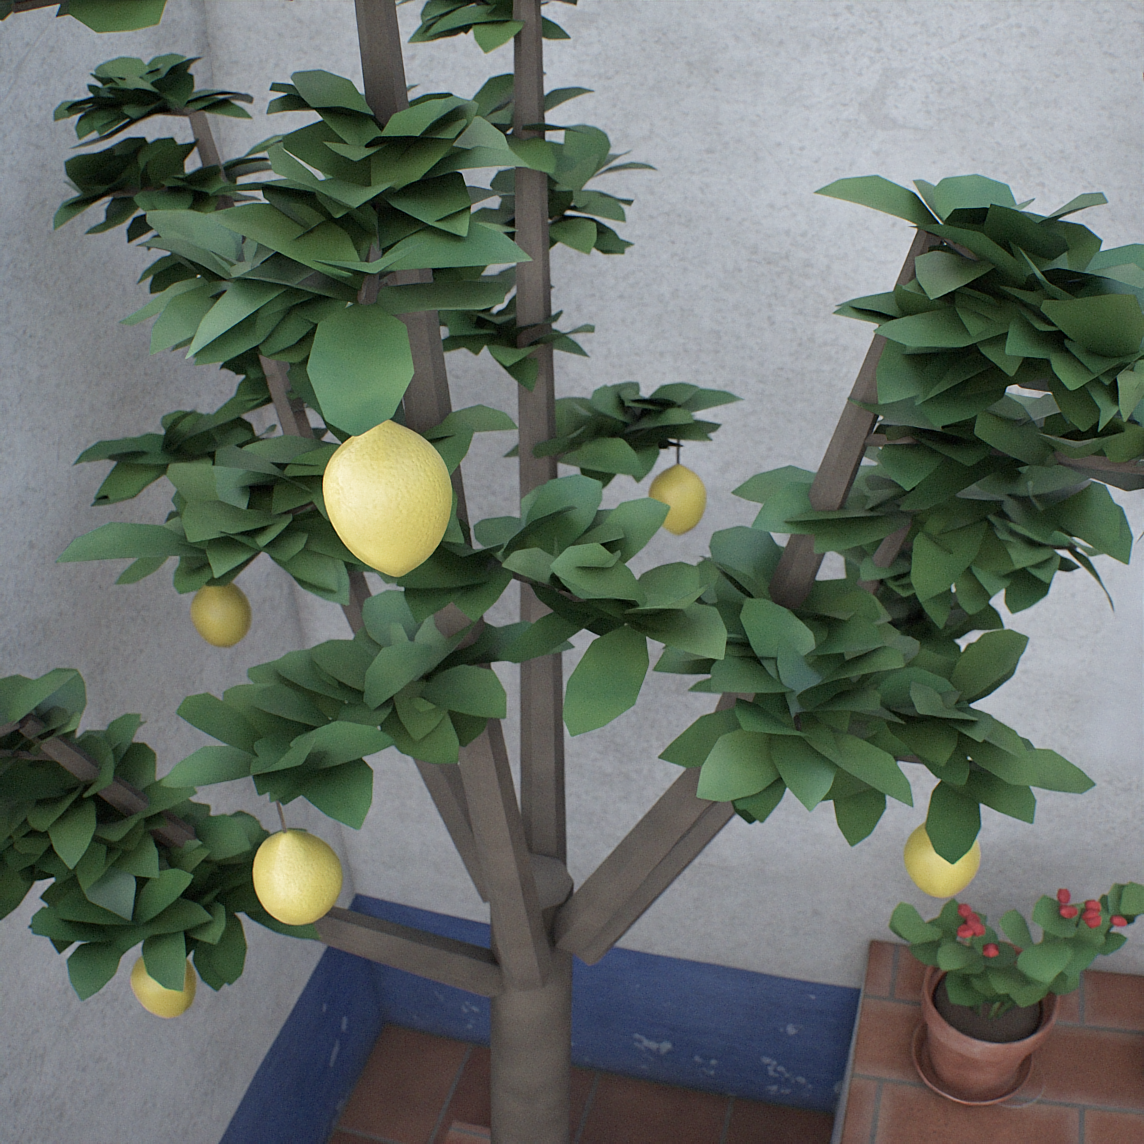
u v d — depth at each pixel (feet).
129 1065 4.609
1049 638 4.714
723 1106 6.854
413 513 1.687
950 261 1.882
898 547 3.632
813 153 3.947
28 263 3.534
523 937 3.555
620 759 5.660
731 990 6.370
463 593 2.333
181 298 2.113
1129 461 2.039
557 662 3.742
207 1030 5.229
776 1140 6.642
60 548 3.913
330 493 1.694
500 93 3.154
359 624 3.677
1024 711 4.931
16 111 3.332
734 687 2.247
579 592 2.102
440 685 2.599
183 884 2.939
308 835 2.488
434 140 1.770
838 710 2.360
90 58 3.615
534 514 2.473
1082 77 3.558
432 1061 7.167
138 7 1.431
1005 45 3.575
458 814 3.829
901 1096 5.119
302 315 1.985
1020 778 2.447
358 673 2.587
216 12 4.177
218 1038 5.335
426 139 1.783
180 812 3.242
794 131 3.923
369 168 1.818
